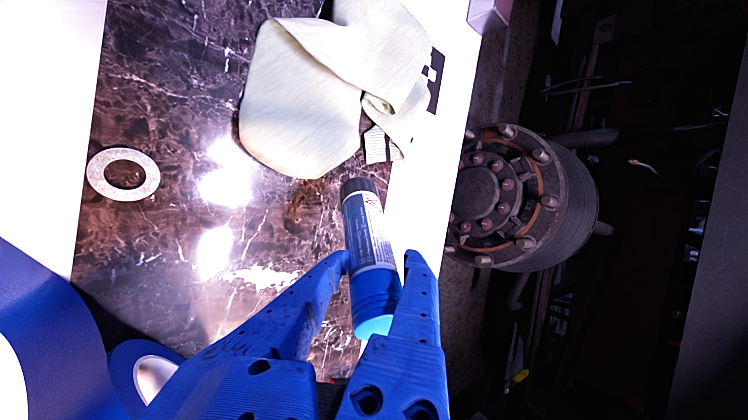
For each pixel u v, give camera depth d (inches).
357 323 4.12
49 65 5.02
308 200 8.59
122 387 4.58
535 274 100.84
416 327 3.02
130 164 5.87
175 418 2.11
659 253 37.82
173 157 6.31
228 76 6.78
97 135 5.50
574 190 27.98
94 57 5.36
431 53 11.18
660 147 38.45
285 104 7.58
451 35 11.81
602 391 40.43
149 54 5.82
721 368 21.33
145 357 5.71
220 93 6.72
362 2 8.57
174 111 6.21
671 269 36.76
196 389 2.29
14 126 4.86
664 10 40.07
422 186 11.95
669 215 37.45
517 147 24.56
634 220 40.20
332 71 8.42
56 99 5.13
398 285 4.56
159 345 6.50
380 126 9.53
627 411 36.62
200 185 6.72
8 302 5.08
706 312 22.21
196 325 7.08
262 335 3.01
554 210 21.90
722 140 34.14
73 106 5.27
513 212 23.45
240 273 7.60
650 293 38.09
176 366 6.41
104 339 5.98
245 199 7.42
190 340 7.04
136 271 6.17
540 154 21.50
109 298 5.94
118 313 6.07
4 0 4.62
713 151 42.37
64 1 5.03
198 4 6.22
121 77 5.60
